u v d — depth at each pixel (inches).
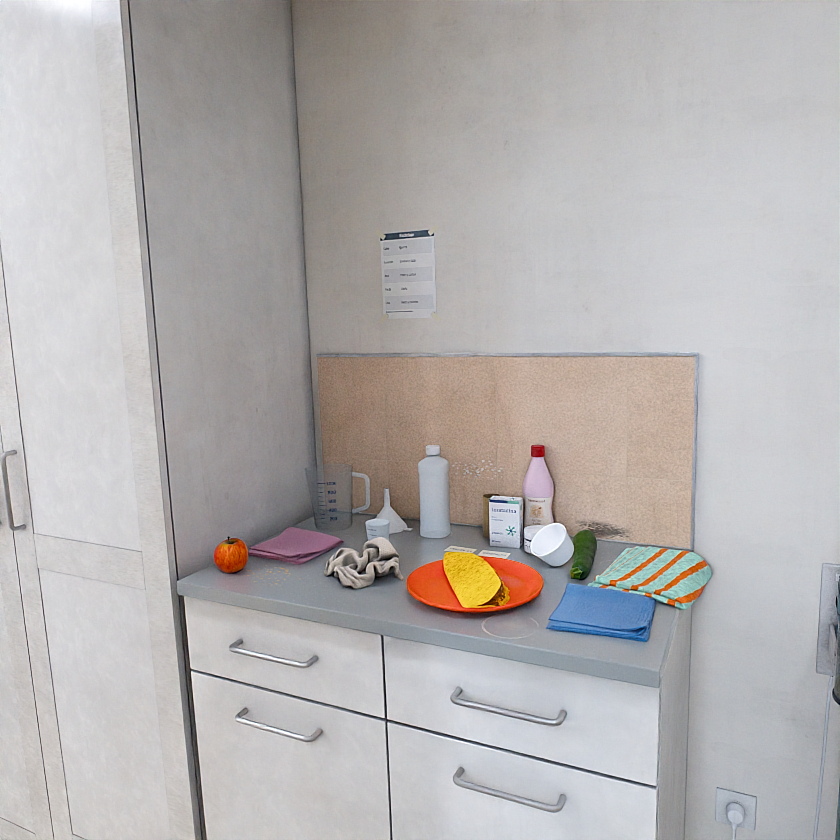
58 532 62.81
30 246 58.90
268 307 67.41
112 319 55.86
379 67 65.91
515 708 45.06
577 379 61.48
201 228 58.99
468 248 64.69
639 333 59.14
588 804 43.78
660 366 58.26
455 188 64.39
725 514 58.23
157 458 55.77
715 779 61.82
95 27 52.09
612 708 42.16
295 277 71.14
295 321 71.40
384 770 50.49
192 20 57.14
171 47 55.24
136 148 52.65
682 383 57.70
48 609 65.16
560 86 58.98
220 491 62.22
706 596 59.88
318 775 53.37
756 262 54.48
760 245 54.19
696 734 61.98
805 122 51.67
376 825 51.59
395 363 69.18
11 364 62.12
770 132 52.76
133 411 56.19
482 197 63.39
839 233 51.77
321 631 51.14
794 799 59.08
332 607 50.21
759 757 59.87
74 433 59.88
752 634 58.67
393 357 69.18
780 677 58.18
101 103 52.91
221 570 57.41
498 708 44.00
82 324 57.47
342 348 72.26
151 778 62.23
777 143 52.66
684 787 60.99
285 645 52.87
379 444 71.35
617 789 42.78
